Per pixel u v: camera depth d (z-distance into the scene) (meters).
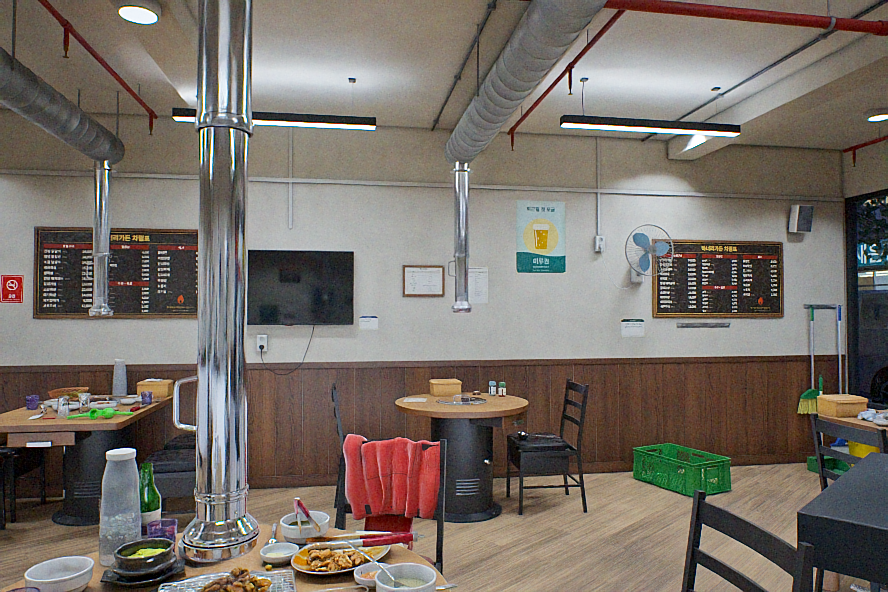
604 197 5.124
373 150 4.815
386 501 2.329
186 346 4.551
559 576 3.080
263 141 4.678
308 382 4.693
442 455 2.312
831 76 3.444
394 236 4.826
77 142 3.634
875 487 1.566
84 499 3.849
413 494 2.305
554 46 2.314
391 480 2.357
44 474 4.241
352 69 3.695
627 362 5.119
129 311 4.480
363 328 4.769
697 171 5.271
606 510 4.106
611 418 5.090
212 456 1.198
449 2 2.891
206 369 1.205
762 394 5.326
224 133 1.217
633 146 5.178
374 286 4.791
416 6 2.929
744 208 5.337
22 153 4.395
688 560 1.641
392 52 3.452
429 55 3.494
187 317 4.540
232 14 1.222
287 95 4.137
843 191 5.495
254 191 4.658
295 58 3.531
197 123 1.219
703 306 5.237
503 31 3.192
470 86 3.977
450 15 3.019
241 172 1.239
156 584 1.351
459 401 4.048
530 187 5.003
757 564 3.212
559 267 5.043
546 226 5.033
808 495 4.415
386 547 1.518
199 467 1.209
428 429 4.836
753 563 3.225
